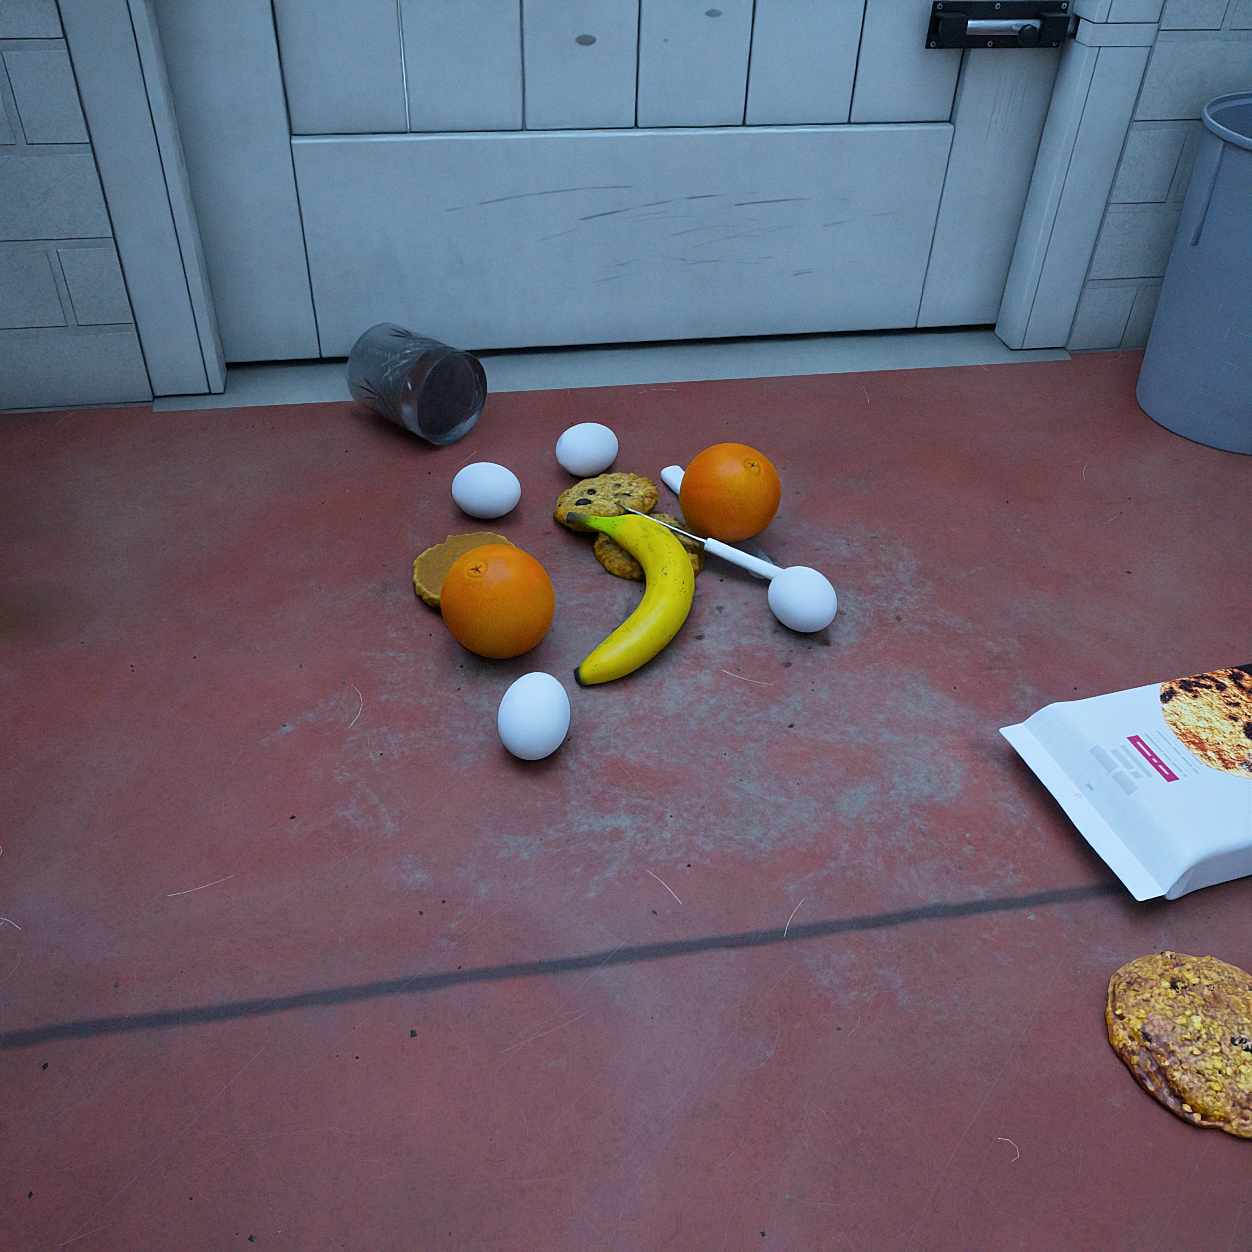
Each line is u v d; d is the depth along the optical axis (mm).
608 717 763
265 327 1088
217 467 986
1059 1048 585
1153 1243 512
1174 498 997
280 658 798
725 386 1131
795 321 1185
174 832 675
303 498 953
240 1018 584
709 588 876
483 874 659
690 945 626
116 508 933
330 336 1105
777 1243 507
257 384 1090
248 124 978
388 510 944
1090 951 632
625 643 779
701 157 1065
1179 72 1047
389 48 973
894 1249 507
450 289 1098
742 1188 525
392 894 646
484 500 909
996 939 636
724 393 1120
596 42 999
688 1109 554
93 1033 575
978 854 682
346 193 1027
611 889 654
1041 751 724
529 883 655
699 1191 524
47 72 886
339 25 955
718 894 653
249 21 931
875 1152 540
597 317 1143
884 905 651
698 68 1027
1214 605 880
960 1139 547
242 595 851
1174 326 1052
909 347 1198
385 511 942
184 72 945
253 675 783
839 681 798
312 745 734
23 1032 574
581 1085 562
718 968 616
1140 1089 569
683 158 1062
